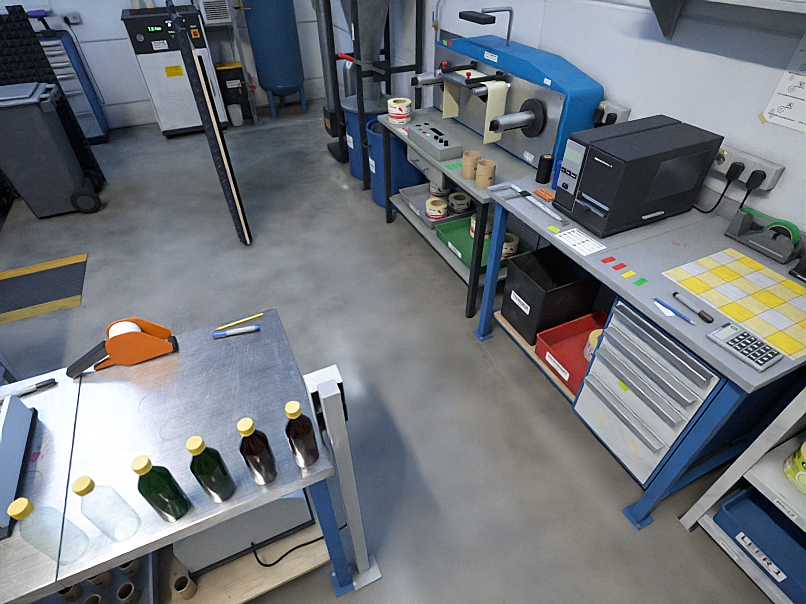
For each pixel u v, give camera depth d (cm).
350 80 390.8
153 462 100.7
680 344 129.6
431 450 194.9
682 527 168.8
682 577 156.0
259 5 452.4
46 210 350.1
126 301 275.7
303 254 311.9
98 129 465.7
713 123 164.5
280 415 109.8
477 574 157.7
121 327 118.2
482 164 210.6
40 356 241.4
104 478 98.0
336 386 92.0
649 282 139.5
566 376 195.6
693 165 154.8
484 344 243.1
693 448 136.0
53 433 106.9
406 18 351.2
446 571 158.6
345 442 102.9
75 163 359.5
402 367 231.4
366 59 345.5
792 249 142.2
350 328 254.3
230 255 312.3
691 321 124.6
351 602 151.8
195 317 263.4
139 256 313.1
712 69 159.6
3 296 280.5
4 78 331.5
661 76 177.3
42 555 86.1
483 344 243.1
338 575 146.7
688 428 135.5
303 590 154.8
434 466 189.2
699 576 156.2
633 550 162.9
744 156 154.2
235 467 99.5
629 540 165.5
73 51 444.1
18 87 319.1
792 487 133.4
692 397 129.4
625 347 145.1
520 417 207.1
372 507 176.3
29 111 306.9
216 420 109.0
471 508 175.4
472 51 246.5
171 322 260.4
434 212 292.3
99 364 121.2
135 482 97.1
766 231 146.7
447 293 276.8
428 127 255.7
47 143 322.8
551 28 221.3
